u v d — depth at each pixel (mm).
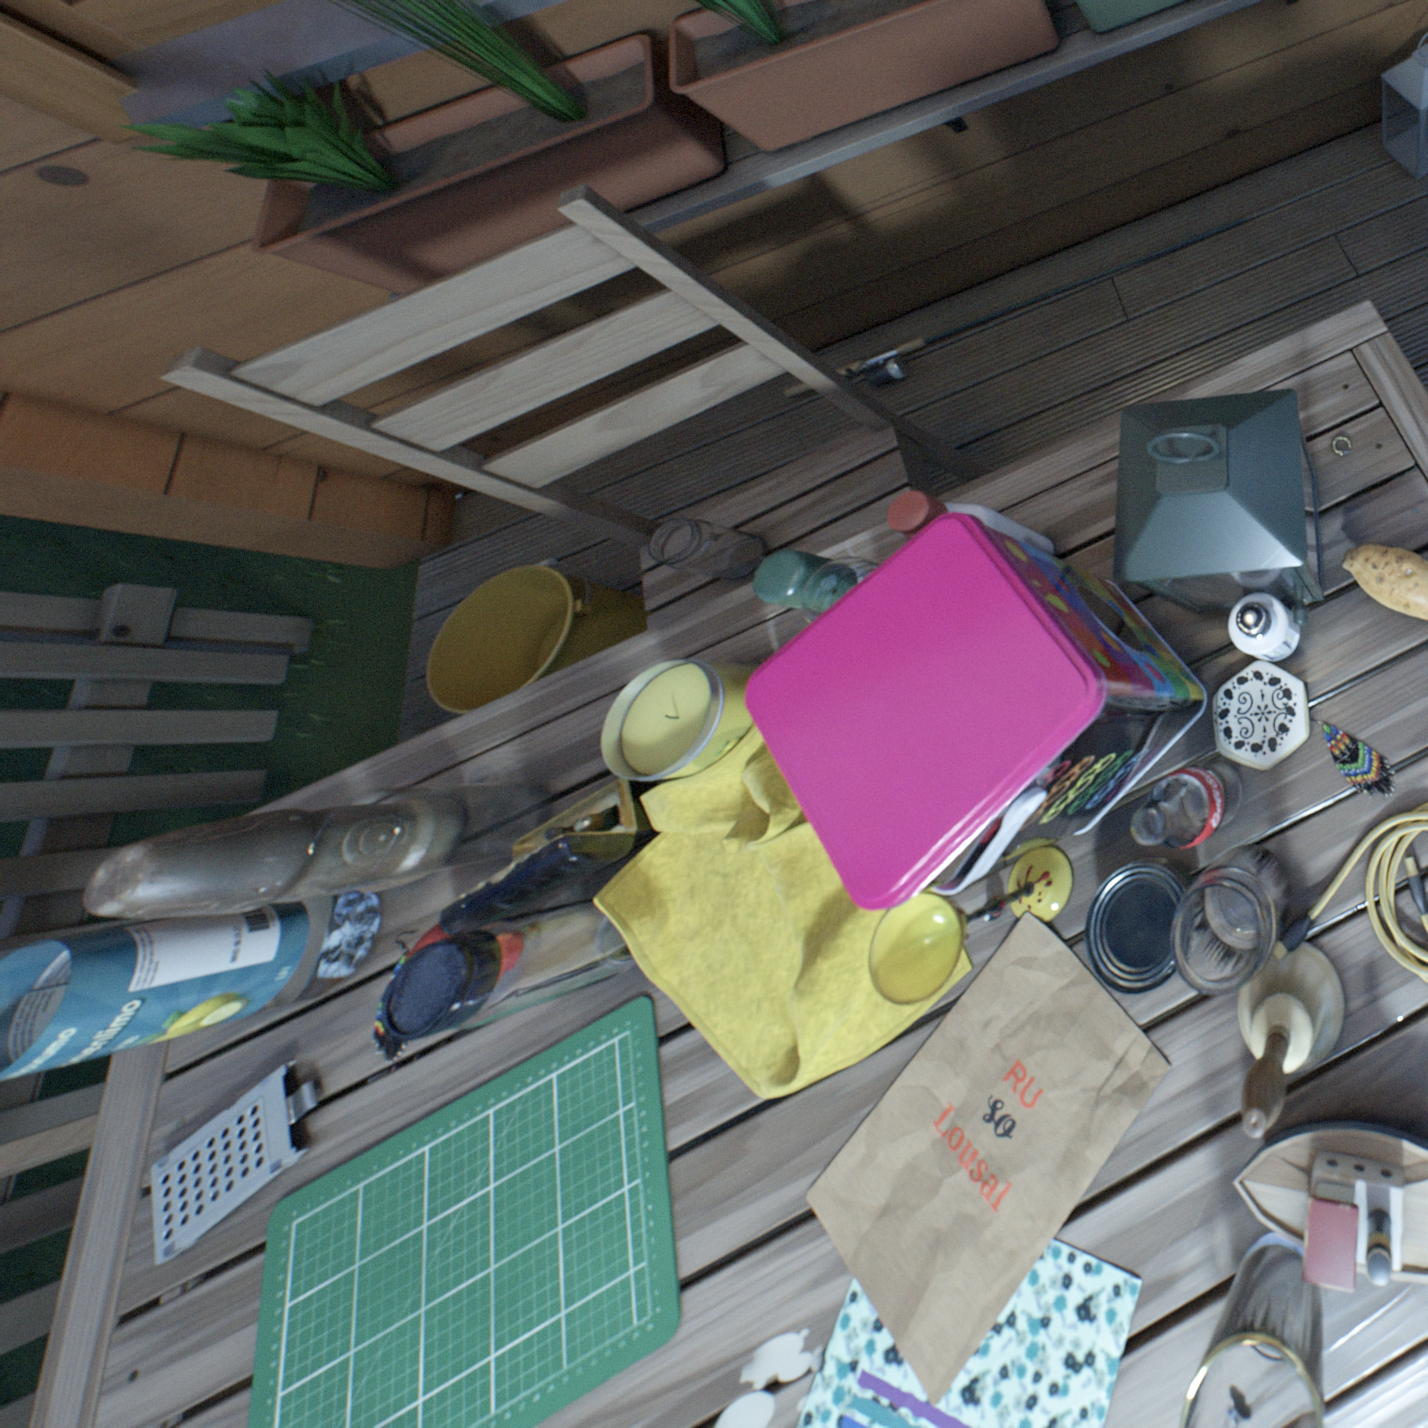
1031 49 1117
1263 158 1775
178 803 1236
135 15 847
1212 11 1160
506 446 1563
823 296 1576
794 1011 495
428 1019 431
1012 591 391
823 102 1060
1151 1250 455
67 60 828
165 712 1264
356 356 702
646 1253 476
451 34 858
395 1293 480
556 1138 506
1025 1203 469
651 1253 476
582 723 630
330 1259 490
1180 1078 490
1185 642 610
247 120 827
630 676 644
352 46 896
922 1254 463
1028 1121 487
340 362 700
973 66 1103
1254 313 1620
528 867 509
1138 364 1593
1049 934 528
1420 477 651
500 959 456
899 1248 465
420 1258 486
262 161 881
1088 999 512
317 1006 607
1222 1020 501
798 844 567
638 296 1393
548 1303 470
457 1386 458
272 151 895
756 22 993
